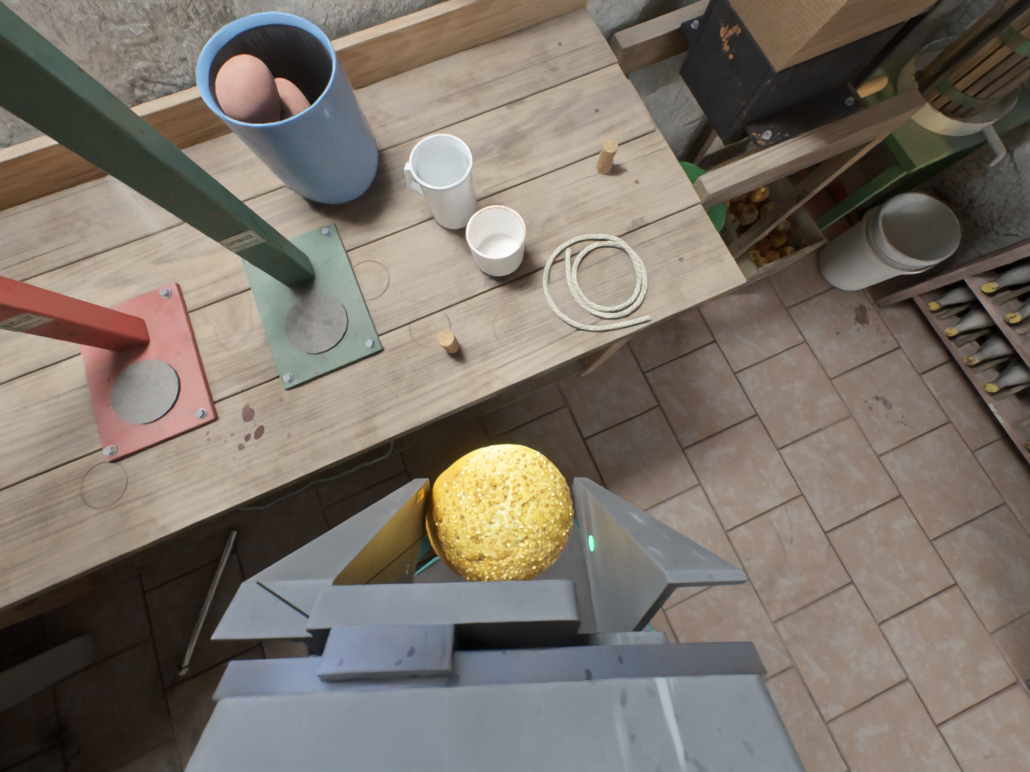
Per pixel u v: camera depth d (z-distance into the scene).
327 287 0.510
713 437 1.315
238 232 0.388
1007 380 1.166
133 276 0.521
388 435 0.479
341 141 0.436
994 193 1.213
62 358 0.499
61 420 0.482
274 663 0.062
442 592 0.068
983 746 1.140
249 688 0.059
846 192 1.440
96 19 0.433
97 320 0.436
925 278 1.401
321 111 0.394
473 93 0.581
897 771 1.127
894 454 1.305
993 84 0.893
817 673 1.175
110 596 1.216
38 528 0.457
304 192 0.486
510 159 0.558
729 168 0.635
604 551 0.121
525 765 0.053
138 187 0.306
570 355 0.500
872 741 1.142
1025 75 0.869
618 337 0.505
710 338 1.385
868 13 0.467
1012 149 1.147
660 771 0.054
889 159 1.437
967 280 1.144
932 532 1.255
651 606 0.084
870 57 0.618
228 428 0.481
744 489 1.281
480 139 0.565
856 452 1.306
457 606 0.066
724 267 0.524
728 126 0.663
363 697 0.059
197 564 1.235
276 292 0.508
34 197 0.540
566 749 0.055
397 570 0.118
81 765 1.129
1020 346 1.096
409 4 0.540
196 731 1.144
